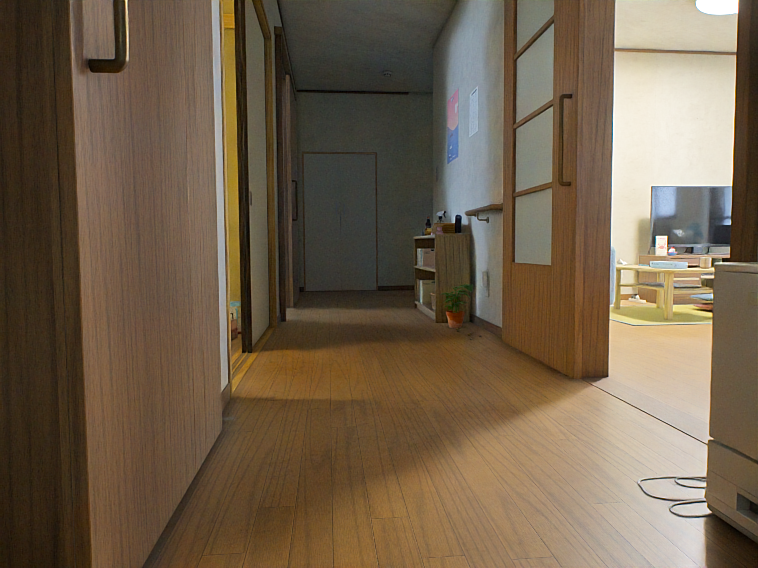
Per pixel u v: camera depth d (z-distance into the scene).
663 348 2.661
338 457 1.310
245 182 2.563
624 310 4.191
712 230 4.831
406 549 0.909
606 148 2.036
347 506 1.062
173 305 1.037
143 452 0.861
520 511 1.037
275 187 3.561
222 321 1.734
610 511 1.034
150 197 0.910
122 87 0.791
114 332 0.750
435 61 4.715
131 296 0.817
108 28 0.743
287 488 1.143
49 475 0.736
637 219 4.992
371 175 6.220
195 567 0.862
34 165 0.711
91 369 0.676
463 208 3.807
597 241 2.054
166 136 1.005
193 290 1.192
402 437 1.444
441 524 0.990
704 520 0.998
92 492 0.675
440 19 4.224
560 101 2.005
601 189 2.043
